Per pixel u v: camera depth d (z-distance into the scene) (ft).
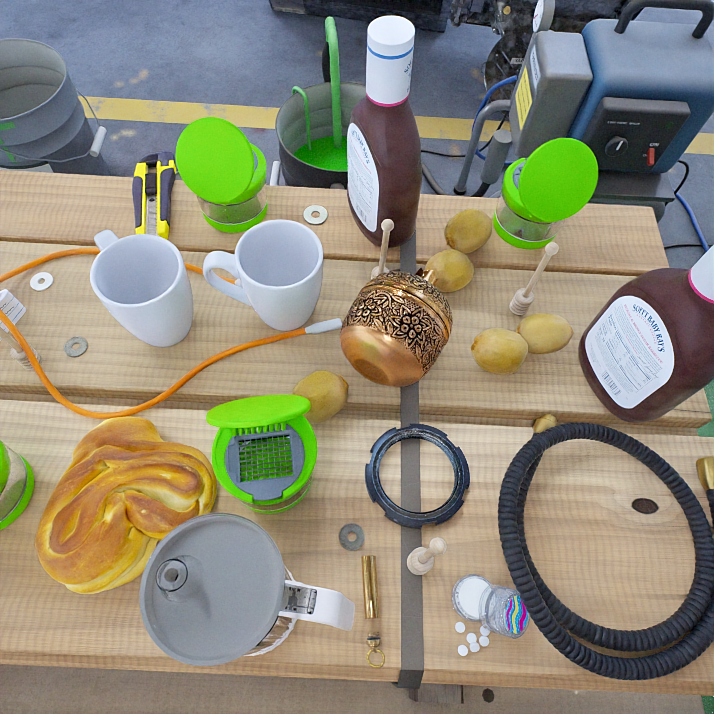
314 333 1.938
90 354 1.879
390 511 1.634
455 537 1.642
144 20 6.480
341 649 1.494
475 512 1.679
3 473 1.477
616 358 1.688
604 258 2.156
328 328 1.926
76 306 1.966
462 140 5.731
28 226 2.125
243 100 5.893
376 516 1.662
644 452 1.728
